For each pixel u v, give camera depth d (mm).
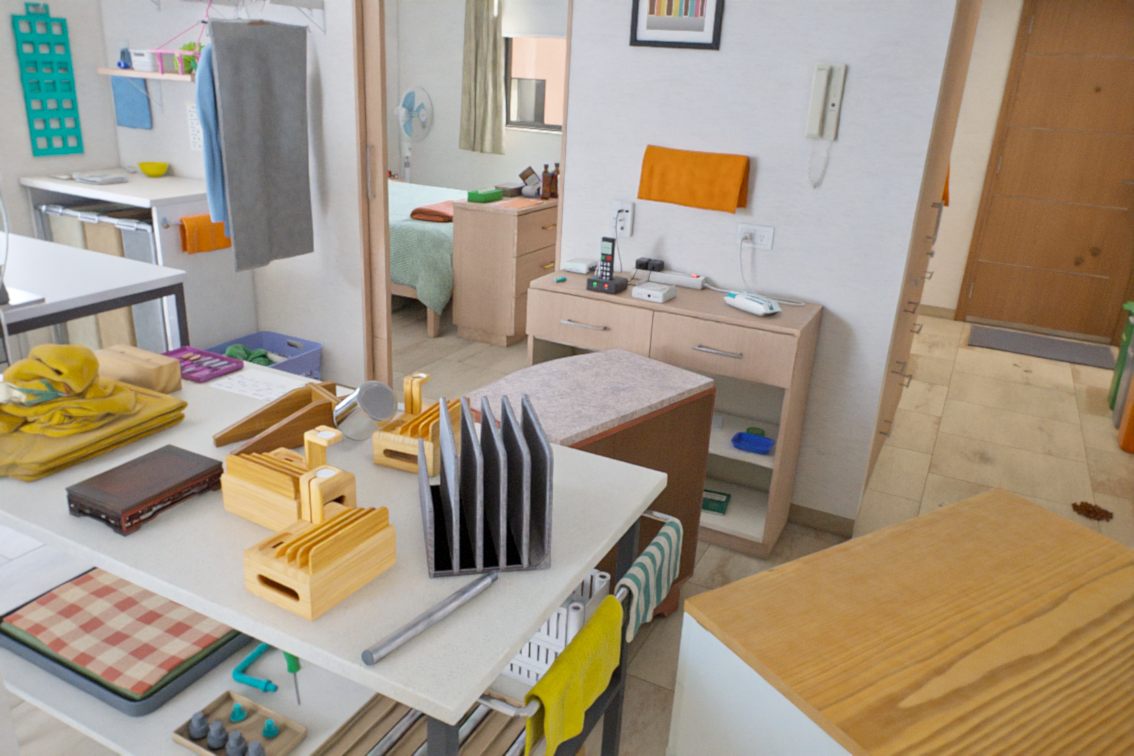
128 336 3704
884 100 2472
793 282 2748
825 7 2471
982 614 1211
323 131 3440
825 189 2619
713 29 2614
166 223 3385
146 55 3472
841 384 2774
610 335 2714
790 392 2516
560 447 1715
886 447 3655
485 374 4232
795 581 1264
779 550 2822
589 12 2795
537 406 2032
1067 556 1373
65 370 1534
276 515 1346
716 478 3074
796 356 2475
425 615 1149
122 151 4019
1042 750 970
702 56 2671
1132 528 3092
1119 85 4891
